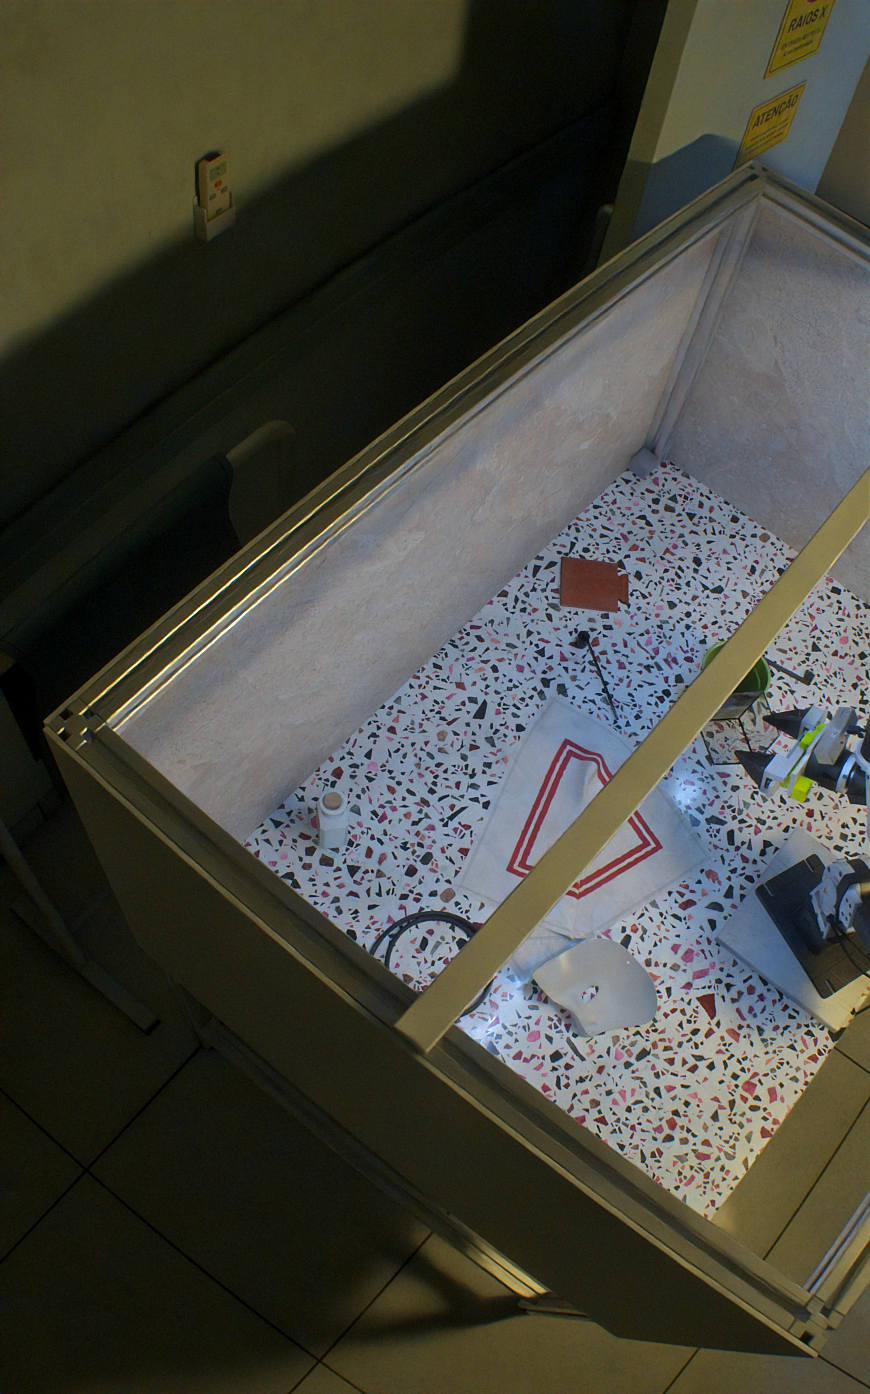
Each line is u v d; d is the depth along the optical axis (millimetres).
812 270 1693
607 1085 1665
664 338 1847
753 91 1699
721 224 1559
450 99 1976
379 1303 2120
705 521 2167
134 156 1441
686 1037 1711
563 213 2736
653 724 1953
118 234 1530
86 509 1865
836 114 2092
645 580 2087
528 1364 2087
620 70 2426
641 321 1696
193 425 1975
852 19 1788
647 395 1987
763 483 2099
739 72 1605
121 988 2328
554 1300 1883
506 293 2786
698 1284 913
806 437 1950
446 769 1873
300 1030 1240
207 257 1741
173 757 1358
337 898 1755
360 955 998
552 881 1031
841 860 1663
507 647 1990
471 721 1918
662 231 1492
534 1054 1677
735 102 1677
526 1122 946
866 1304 2189
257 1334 2062
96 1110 2235
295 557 1180
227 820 1657
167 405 1876
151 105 1393
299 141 1717
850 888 1630
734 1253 906
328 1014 1070
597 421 1852
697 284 1796
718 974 1762
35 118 1241
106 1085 2262
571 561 2077
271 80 1552
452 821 1834
